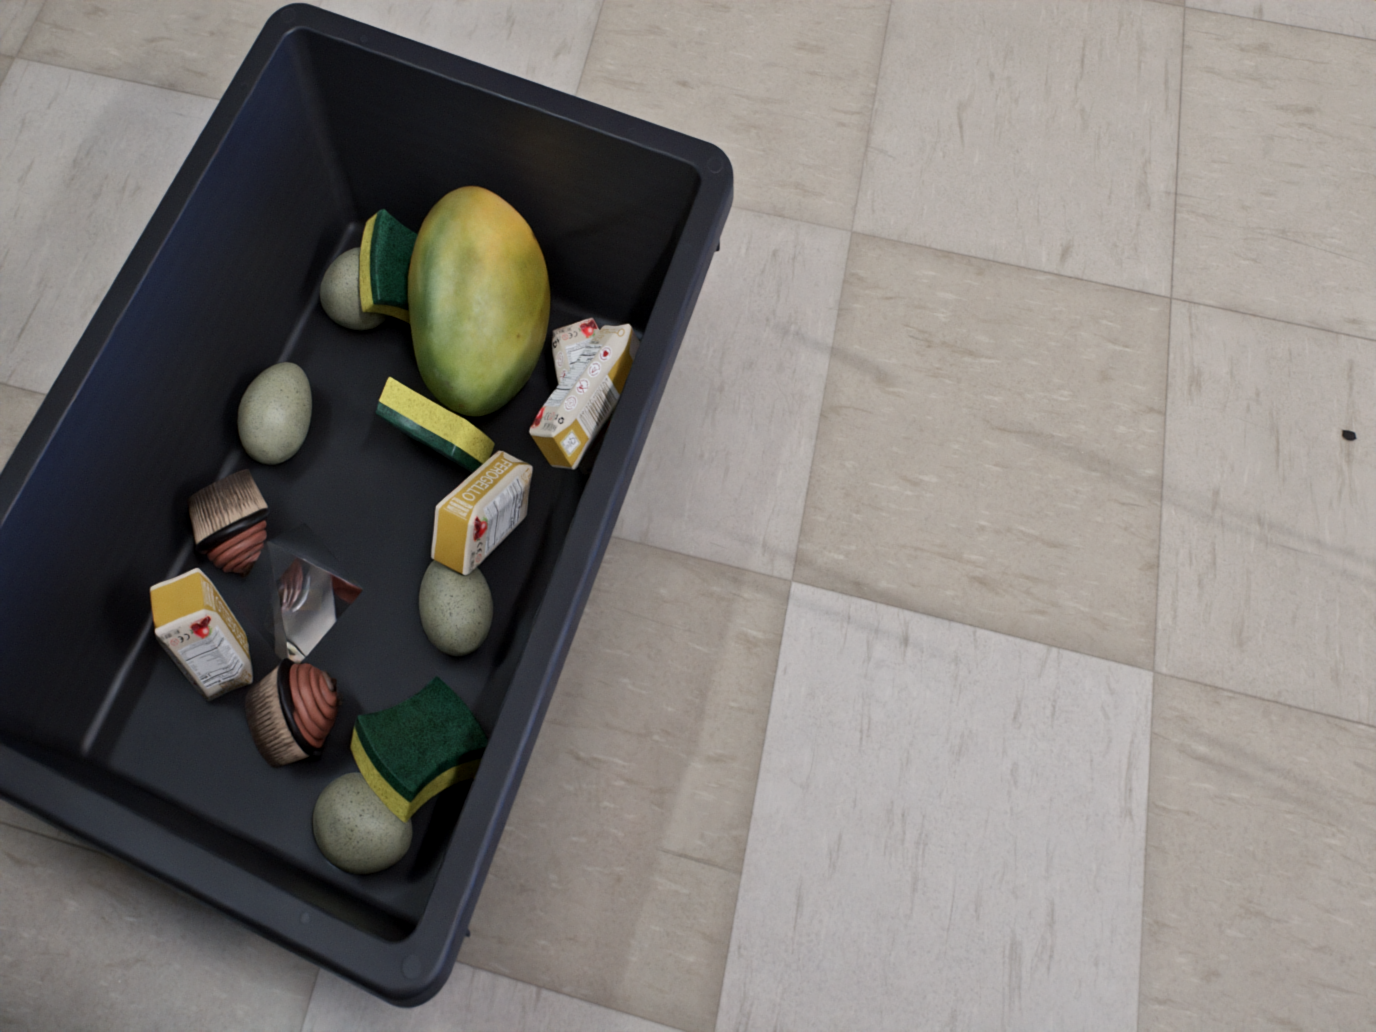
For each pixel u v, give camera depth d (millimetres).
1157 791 962
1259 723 980
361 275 1082
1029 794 964
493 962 927
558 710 1003
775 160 1220
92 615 980
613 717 1000
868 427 1098
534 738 829
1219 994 902
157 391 1003
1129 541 1046
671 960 924
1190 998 901
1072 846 947
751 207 1198
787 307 1151
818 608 1031
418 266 1029
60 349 1159
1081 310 1139
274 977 928
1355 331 1121
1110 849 945
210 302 1041
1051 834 951
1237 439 1081
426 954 760
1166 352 1118
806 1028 902
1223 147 1208
